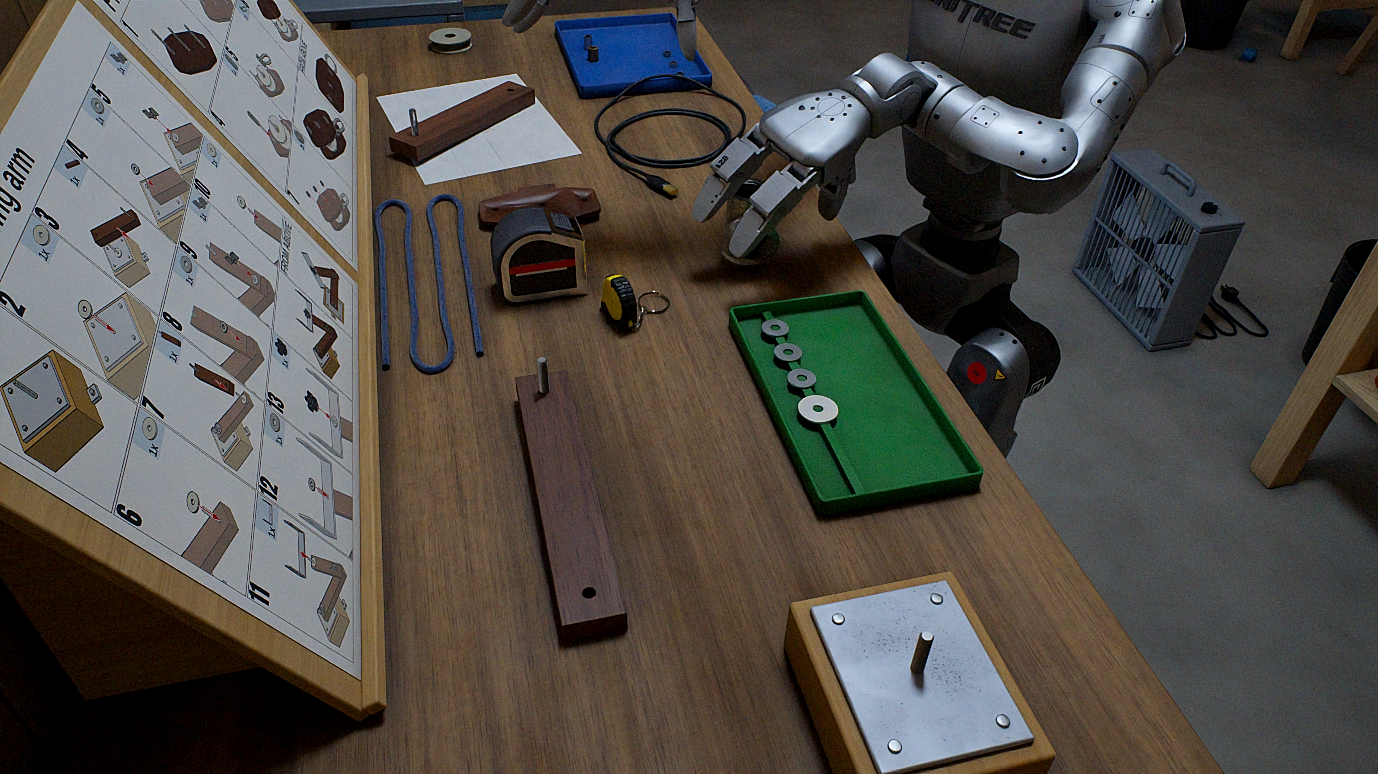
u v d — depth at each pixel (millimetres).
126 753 567
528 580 667
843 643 576
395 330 870
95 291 548
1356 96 3404
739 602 658
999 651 633
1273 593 1774
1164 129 3176
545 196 1027
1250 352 2305
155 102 722
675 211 1033
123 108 676
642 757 573
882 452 764
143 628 564
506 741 578
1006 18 958
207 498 545
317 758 568
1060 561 691
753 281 940
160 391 556
